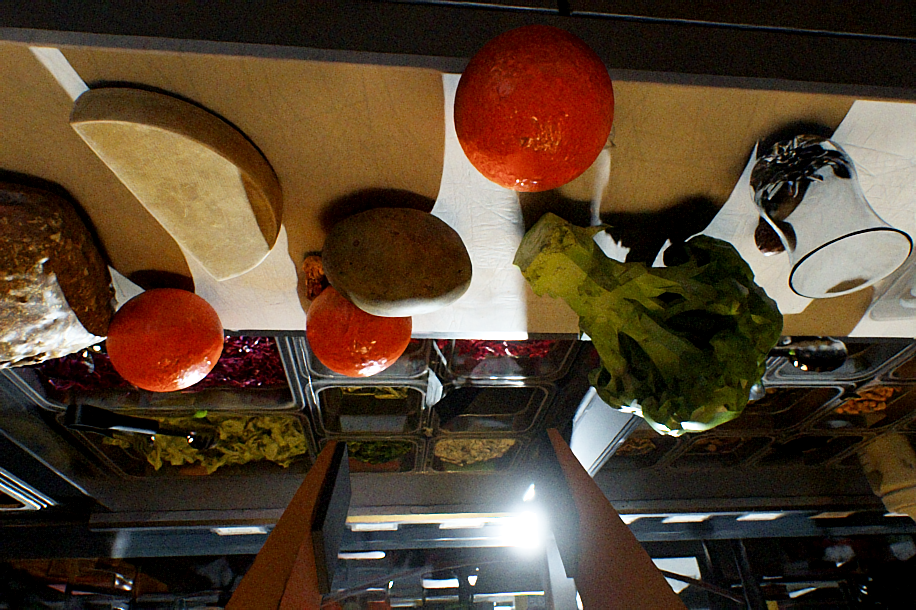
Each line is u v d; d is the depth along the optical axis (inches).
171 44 11.35
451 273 14.02
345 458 5.27
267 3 15.61
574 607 39.90
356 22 15.52
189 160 11.95
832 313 20.38
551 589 40.45
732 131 13.49
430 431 32.99
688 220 15.96
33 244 12.75
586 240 14.20
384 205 14.87
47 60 11.18
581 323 14.87
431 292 13.89
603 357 15.18
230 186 12.62
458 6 16.80
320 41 14.81
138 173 12.11
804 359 21.50
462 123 10.49
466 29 15.90
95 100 11.23
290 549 3.82
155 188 12.47
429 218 14.22
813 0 19.30
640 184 14.73
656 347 14.21
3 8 14.20
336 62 11.59
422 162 13.76
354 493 39.03
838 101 12.95
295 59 11.50
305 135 12.95
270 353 27.39
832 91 12.92
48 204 13.22
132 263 16.21
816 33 18.10
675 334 14.15
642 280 14.32
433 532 42.78
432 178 14.20
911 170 14.83
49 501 34.48
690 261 14.71
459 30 15.83
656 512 40.45
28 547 40.28
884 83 16.56
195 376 16.43
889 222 16.48
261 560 3.72
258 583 3.51
